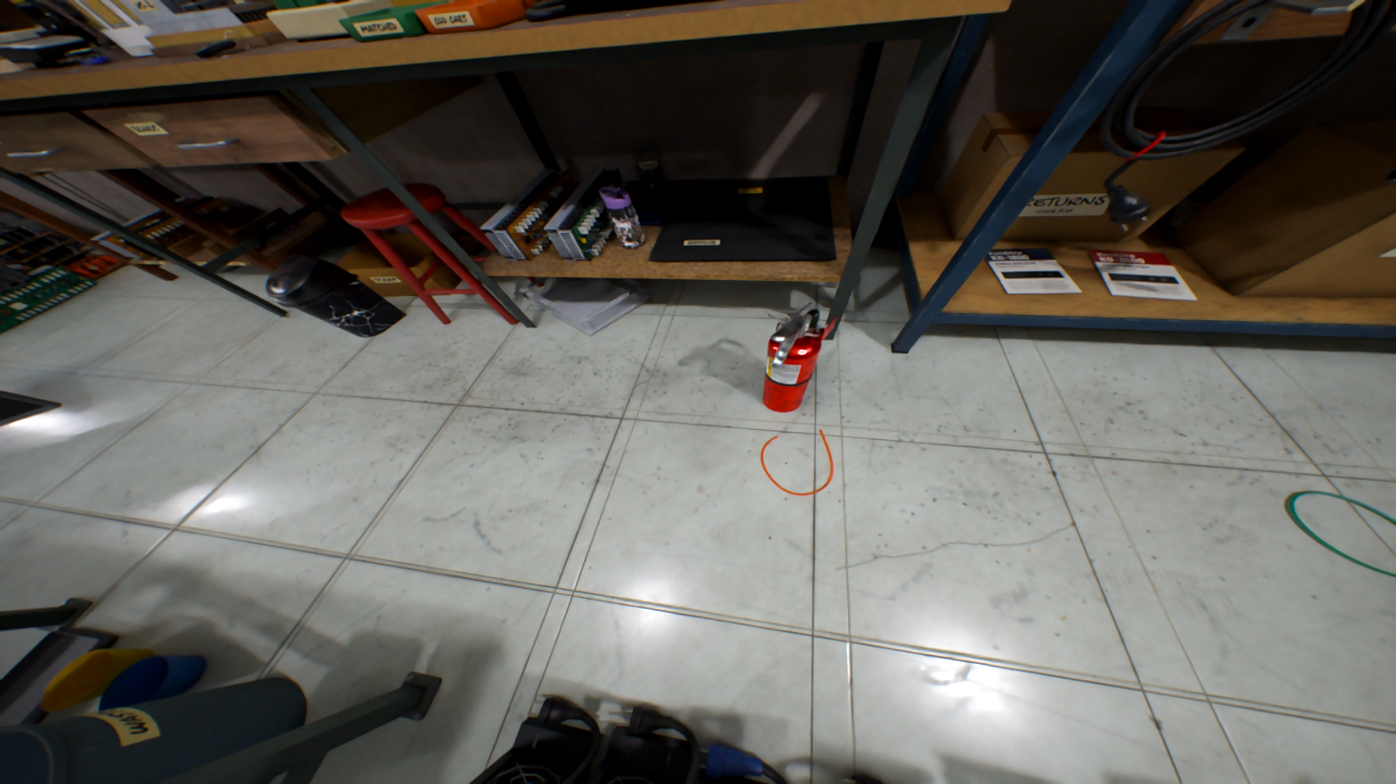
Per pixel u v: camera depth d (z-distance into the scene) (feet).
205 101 2.003
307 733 1.542
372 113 2.428
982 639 2.015
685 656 2.082
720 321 3.800
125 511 2.994
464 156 4.237
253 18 1.880
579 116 3.667
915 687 1.917
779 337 1.875
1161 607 2.035
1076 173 2.609
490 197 4.736
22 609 2.389
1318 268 2.287
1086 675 1.893
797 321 2.001
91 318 4.904
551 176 3.512
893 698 1.898
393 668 2.166
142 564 2.700
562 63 1.676
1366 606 1.963
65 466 3.345
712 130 3.633
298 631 2.335
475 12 1.458
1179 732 1.738
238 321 4.560
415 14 1.536
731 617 2.183
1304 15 1.157
